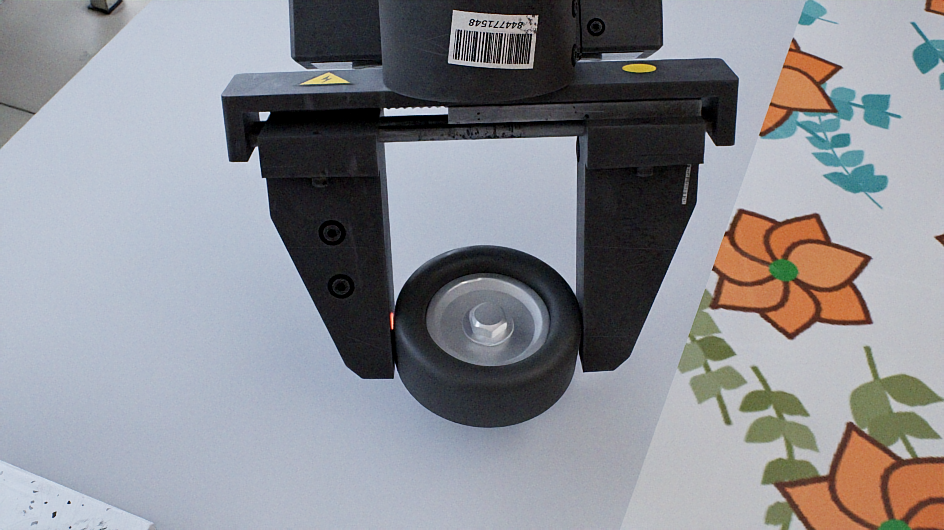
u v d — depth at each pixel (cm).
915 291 43.2
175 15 53.5
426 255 43.8
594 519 36.4
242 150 33.6
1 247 43.4
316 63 38.4
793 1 55.8
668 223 34.8
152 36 52.4
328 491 36.8
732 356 40.9
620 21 37.9
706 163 47.8
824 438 38.6
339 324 36.0
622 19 37.9
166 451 37.6
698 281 43.3
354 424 38.5
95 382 39.4
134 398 39.0
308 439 38.1
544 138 48.5
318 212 34.5
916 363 40.9
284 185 34.1
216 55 51.6
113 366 39.8
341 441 38.1
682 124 32.8
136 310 41.6
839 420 39.2
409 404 39.2
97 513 34.6
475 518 36.3
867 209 46.1
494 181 46.6
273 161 33.1
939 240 45.1
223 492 36.6
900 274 43.8
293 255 35.1
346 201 34.3
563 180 46.8
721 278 43.4
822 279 43.5
